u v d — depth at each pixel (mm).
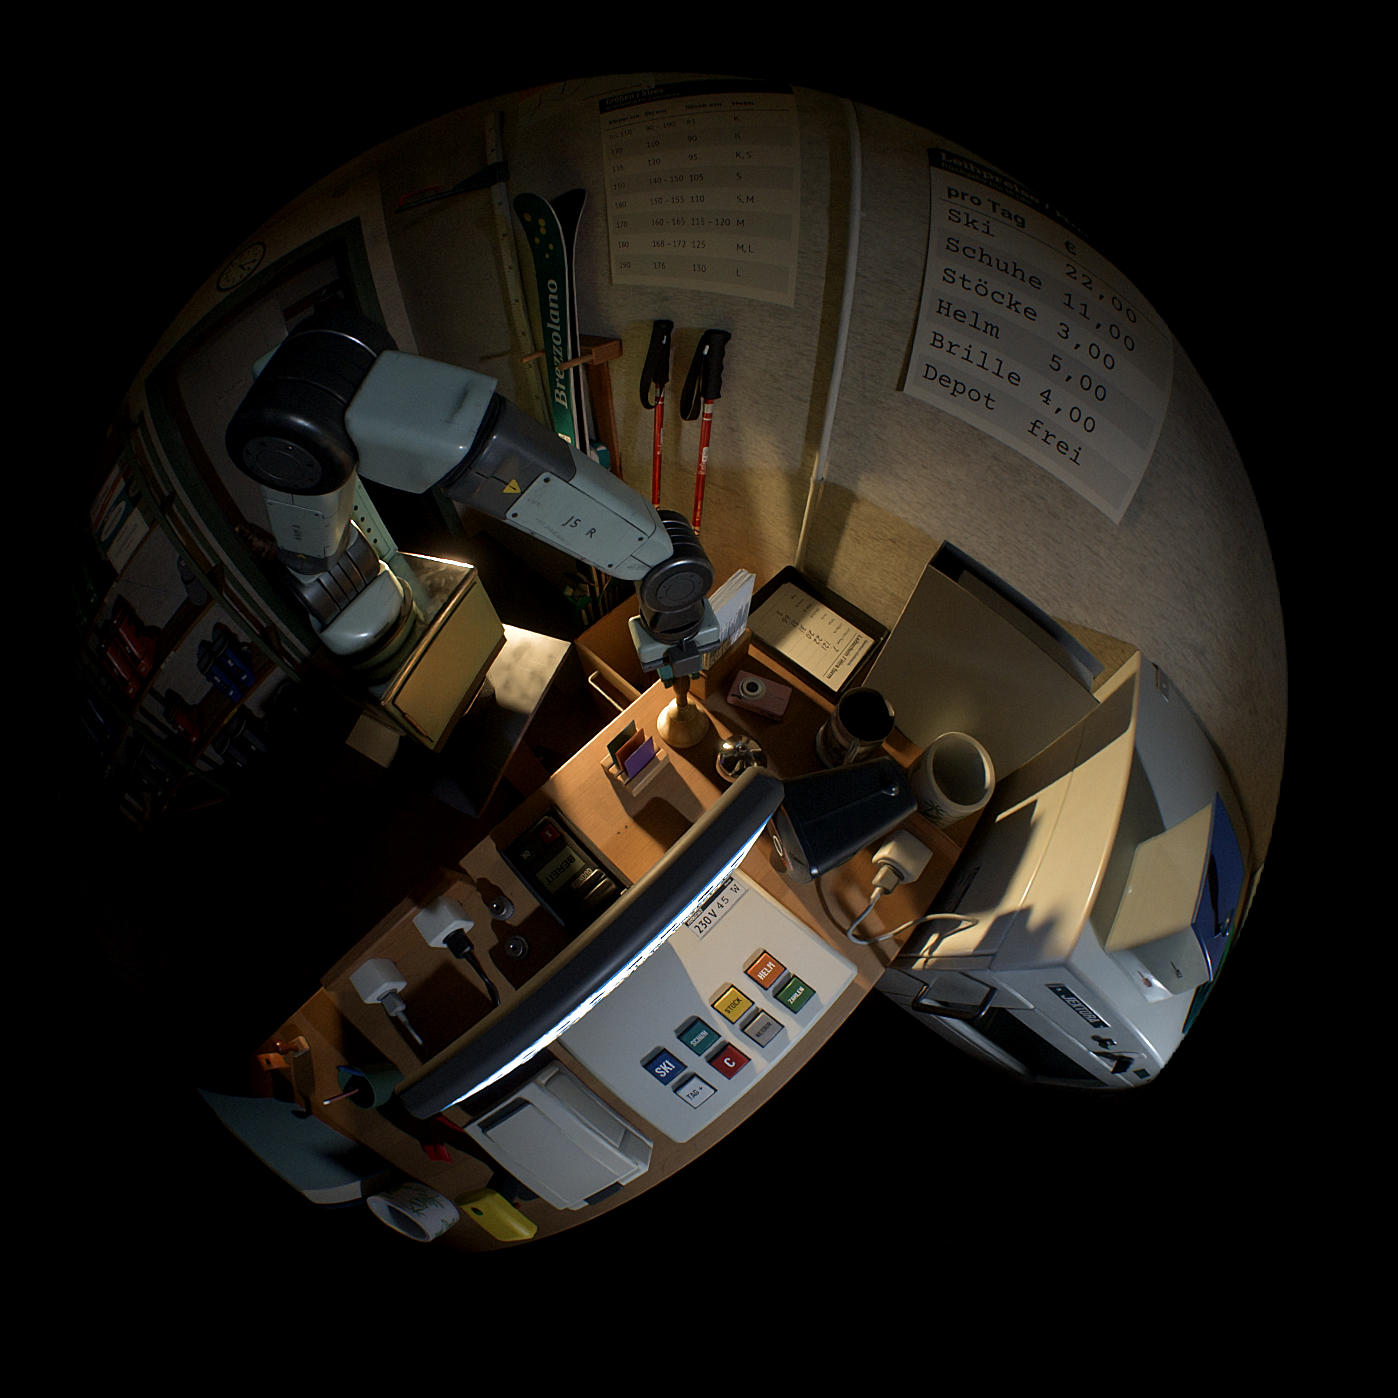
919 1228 492
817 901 581
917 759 583
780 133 203
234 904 1347
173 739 1271
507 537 2106
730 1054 432
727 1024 459
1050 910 308
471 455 222
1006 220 148
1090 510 360
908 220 252
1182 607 290
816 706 738
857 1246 525
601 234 534
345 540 377
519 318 825
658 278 562
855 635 800
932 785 523
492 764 734
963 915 460
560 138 316
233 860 1467
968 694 537
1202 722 309
